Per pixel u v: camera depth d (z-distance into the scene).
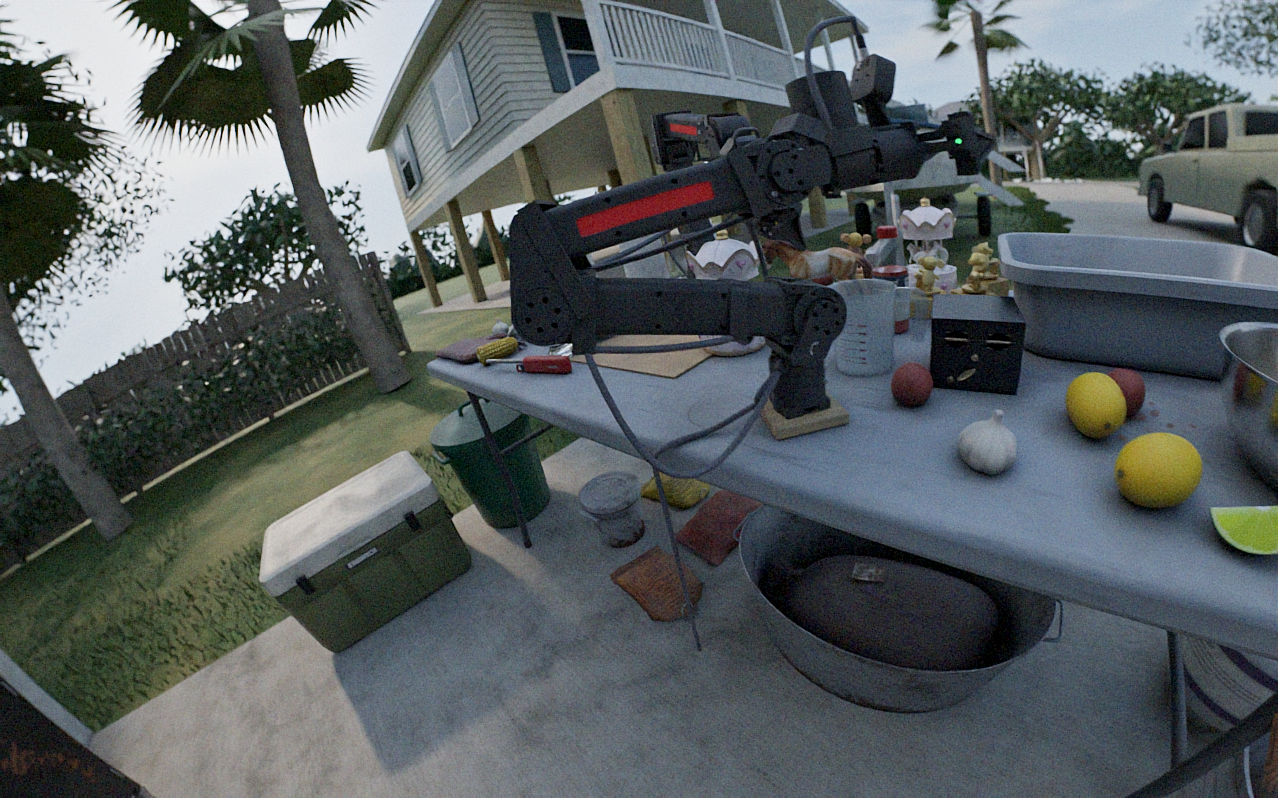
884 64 0.286
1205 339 0.220
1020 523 0.226
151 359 3.701
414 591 1.263
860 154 0.319
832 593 0.778
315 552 1.025
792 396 0.418
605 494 1.345
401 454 1.514
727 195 0.337
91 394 3.136
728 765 0.659
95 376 3.158
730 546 1.218
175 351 3.930
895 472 0.325
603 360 0.792
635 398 0.609
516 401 0.763
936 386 0.419
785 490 0.368
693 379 0.620
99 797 0.353
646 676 0.911
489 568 1.408
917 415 0.387
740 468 0.406
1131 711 0.377
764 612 0.830
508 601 1.243
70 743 0.372
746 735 0.710
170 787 0.580
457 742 0.804
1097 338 0.327
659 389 0.617
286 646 1.145
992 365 0.363
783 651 0.830
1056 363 0.379
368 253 5.614
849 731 0.643
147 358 3.667
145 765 0.621
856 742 0.617
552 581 1.292
